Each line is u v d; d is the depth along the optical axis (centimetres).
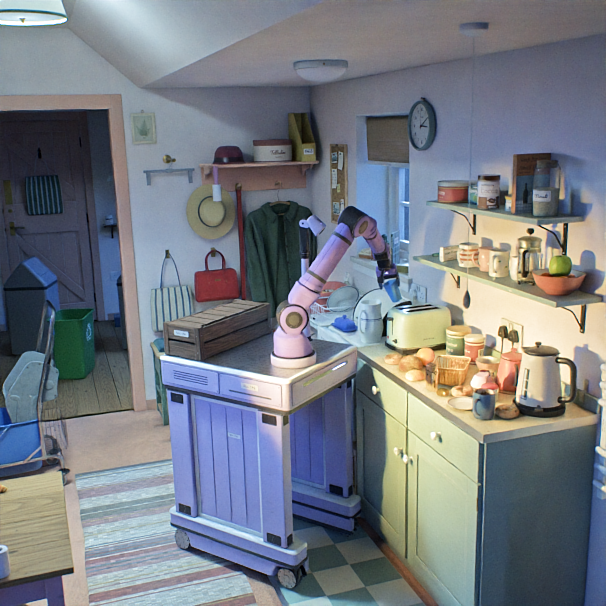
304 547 314.7
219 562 339.3
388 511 338.2
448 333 335.3
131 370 518.8
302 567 318.5
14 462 404.0
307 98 518.9
